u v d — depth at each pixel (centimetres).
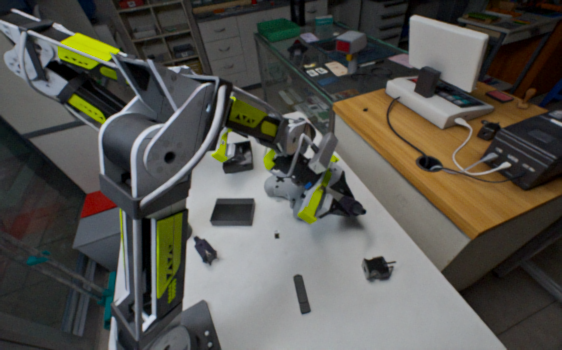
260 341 41.8
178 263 27.4
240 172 71.9
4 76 100.9
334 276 48.4
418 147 68.1
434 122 73.9
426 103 74.8
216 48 253.9
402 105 83.8
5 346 88.6
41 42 42.4
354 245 52.6
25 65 44.9
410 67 104.0
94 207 139.0
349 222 56.8
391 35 303.4
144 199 20.1
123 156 20.3
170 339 30.8
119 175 24.1
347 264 49.8
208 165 75.4
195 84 22.0
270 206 62.1
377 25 287.7
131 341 26.7
